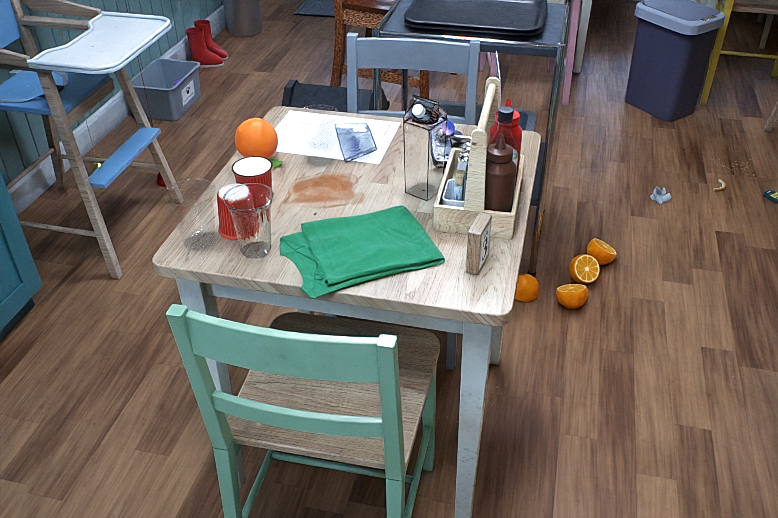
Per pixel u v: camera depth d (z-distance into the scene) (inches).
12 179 114.82
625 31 173.05
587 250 104.42
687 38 128.53
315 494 76.19
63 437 82.20
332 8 186.12
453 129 67.96
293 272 57.23
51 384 88.38
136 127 138.50
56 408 85.47
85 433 82.61
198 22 160.71
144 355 92.00
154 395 86.87
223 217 59.80
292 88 102.12
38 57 89.32
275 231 61.46
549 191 120.14
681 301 98.93
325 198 65.22
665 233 110.89
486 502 75.27
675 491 76.07
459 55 83.88
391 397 49.00
